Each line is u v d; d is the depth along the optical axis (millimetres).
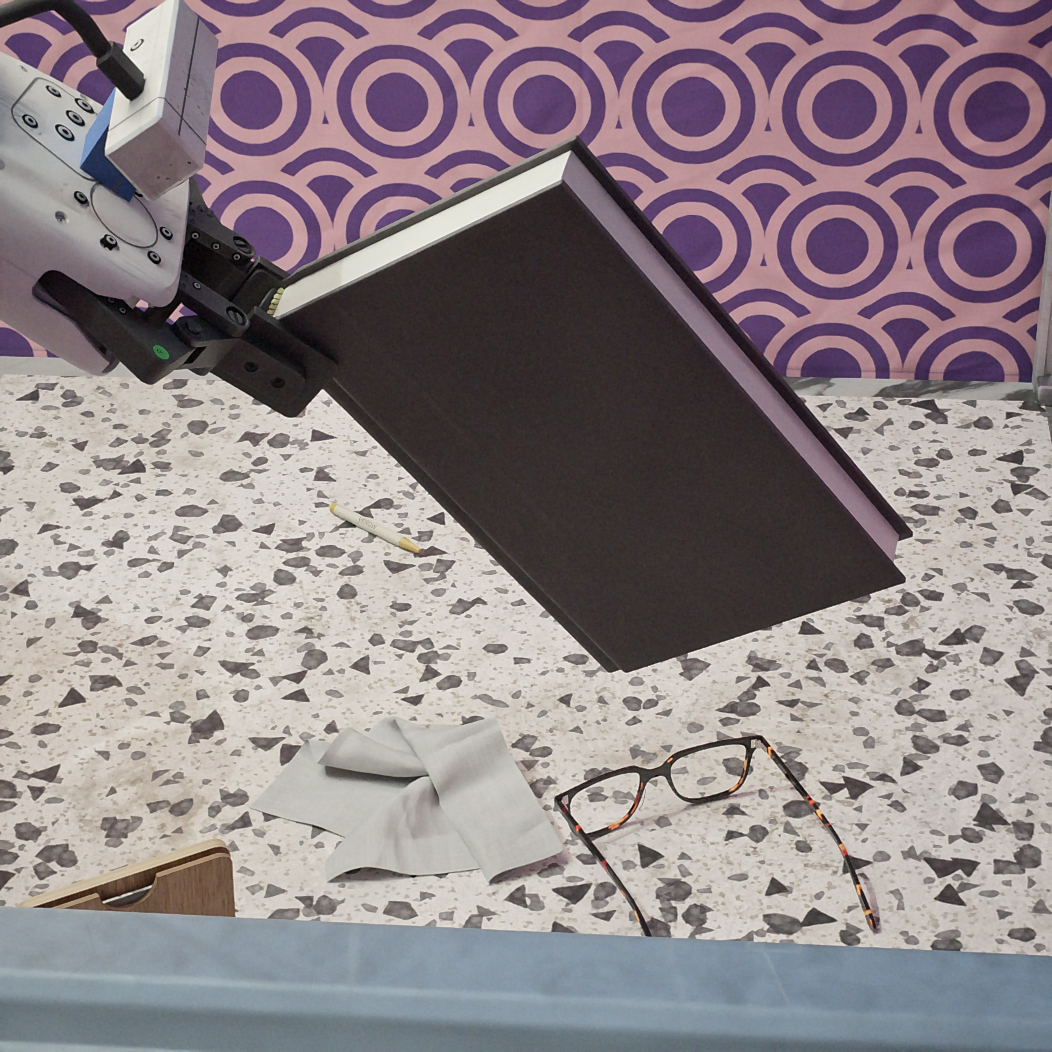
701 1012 129
